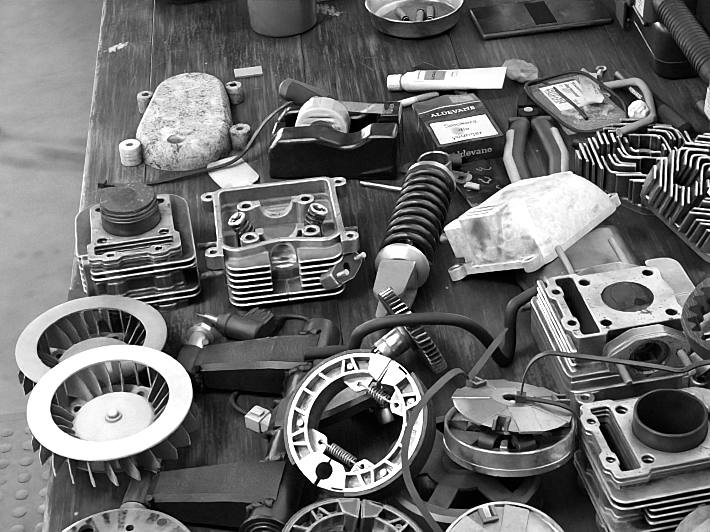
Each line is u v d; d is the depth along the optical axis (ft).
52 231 9.933
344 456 3.346
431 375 3.821
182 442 3.523
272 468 3.388
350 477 3.319
